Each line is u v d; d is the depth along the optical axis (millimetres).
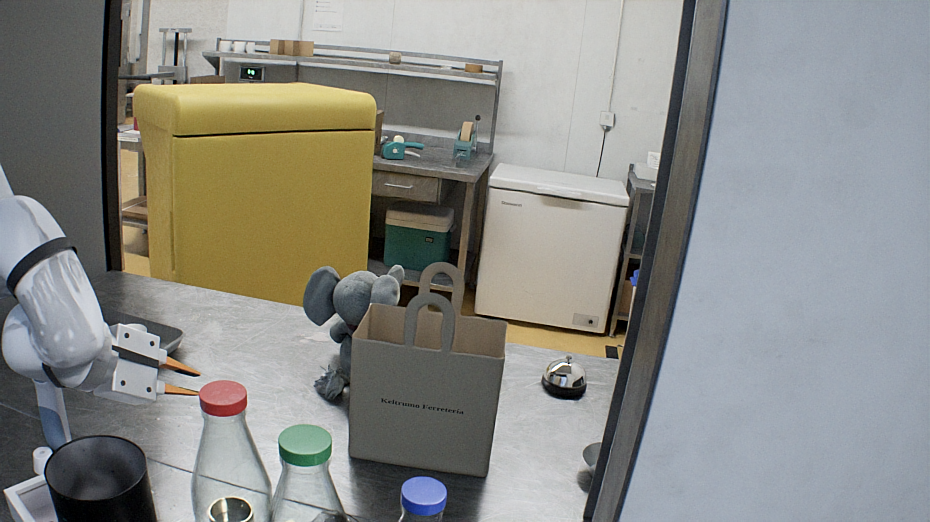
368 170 2572
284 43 3906
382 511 805
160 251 2436
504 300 3760
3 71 989
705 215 514
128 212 4041
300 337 1246
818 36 455
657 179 689
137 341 645
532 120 4037
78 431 841
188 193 2091
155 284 1390
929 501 561
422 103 4105
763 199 502
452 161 3516
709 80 484
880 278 504
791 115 478
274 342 1211
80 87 1232
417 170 3419
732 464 578
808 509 582
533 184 3532
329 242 2545
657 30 3752
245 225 2275
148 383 644
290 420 974
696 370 555
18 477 713
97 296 1284
